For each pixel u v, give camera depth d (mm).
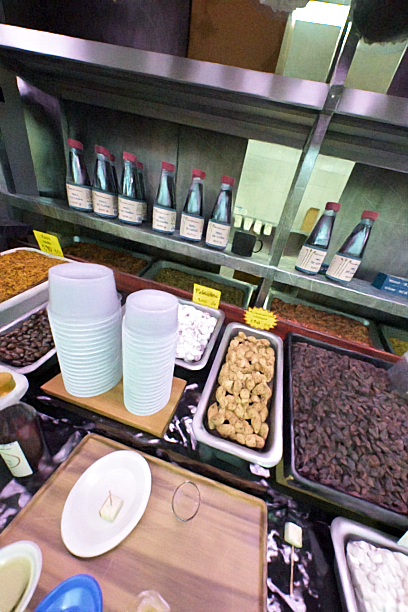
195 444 399
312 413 426
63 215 674
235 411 382
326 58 1270
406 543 308
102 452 376
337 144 645
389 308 573
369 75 1311
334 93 415
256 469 385
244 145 741
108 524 295
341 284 620
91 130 822
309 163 490
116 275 714
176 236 719
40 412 418
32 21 702
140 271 838
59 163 894
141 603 247
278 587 286
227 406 380
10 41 499
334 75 419
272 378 459
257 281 992
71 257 727
